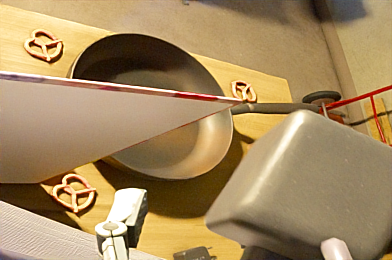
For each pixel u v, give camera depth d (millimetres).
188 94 331
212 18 2508
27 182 555
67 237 247
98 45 686
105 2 2075
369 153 74
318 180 71
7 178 517
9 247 225
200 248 655
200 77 790
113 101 318
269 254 81
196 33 2373
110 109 333
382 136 2394
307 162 72
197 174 681
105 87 291
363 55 2989
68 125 355
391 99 2795
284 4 3065
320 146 73
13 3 1765
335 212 69
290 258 81
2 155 414
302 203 69
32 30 657
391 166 73
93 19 1991
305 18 3162
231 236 82
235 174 88
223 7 2615
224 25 2548
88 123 358
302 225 68
